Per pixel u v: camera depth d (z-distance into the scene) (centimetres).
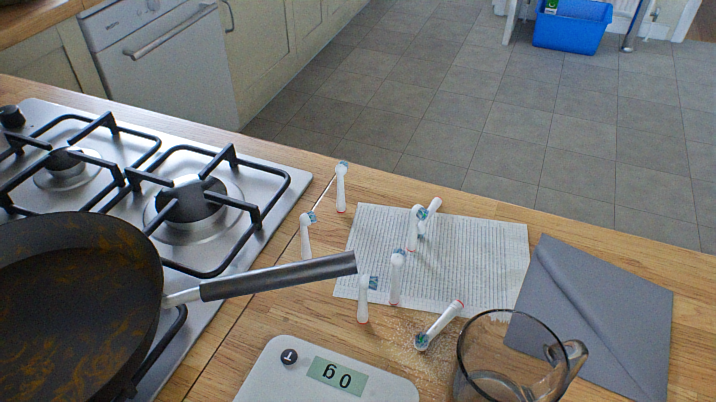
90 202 68.3
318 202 71.6
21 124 84.6
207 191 66.2
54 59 133.1
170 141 81.5
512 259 63.6
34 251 57.2
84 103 91.1
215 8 178.0
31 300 52.6
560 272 59.5
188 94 185.6
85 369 46.9
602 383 51.3
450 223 68.4
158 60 166.5
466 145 232.8
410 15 343.5
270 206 67.9
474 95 265.8
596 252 64.6
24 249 56.7
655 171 218.8
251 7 213.4
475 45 309.6
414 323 56.7
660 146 232.4
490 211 70.2
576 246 65.4
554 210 200.6
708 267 62.8
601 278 59.6
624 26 318.7
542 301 58.7
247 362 53.1
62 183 73.2
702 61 294.3
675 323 56.7
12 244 55.9
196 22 179.4
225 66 203.0
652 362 52.6
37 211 69.3
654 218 197.2
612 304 57.1
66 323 50.6
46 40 128.8
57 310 51.7
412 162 223.4
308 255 62.4
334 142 234.5
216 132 84.4
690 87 272.1
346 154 227.7
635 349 53.4
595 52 302.7
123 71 153.6
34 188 72.9
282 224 68.3
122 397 48.0
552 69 286.9
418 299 59.0
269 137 237.4
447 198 72.2
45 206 70.1
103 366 47.1
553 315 57.3
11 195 71.8
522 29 326.9
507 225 68.1
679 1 300.0
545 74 282.6
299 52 264.7
